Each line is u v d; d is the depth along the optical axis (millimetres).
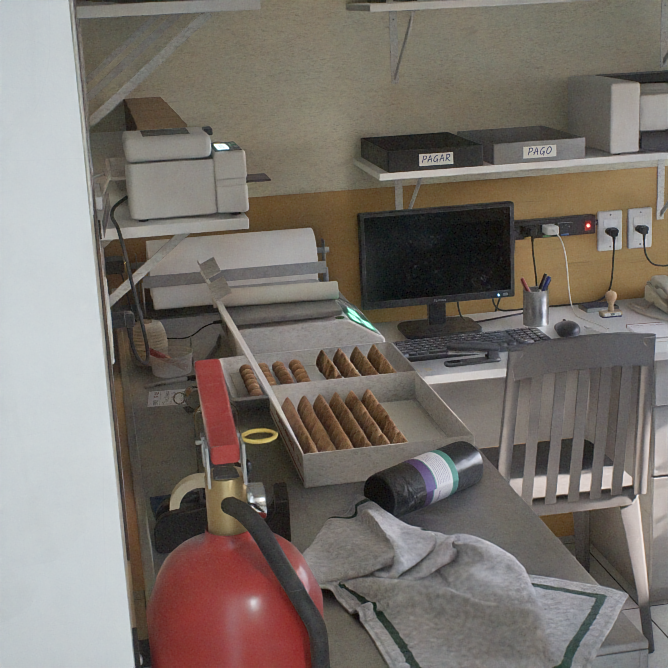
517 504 2092
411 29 3535
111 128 3445
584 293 3838
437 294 3555
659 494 3451
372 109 3571
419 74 3571
